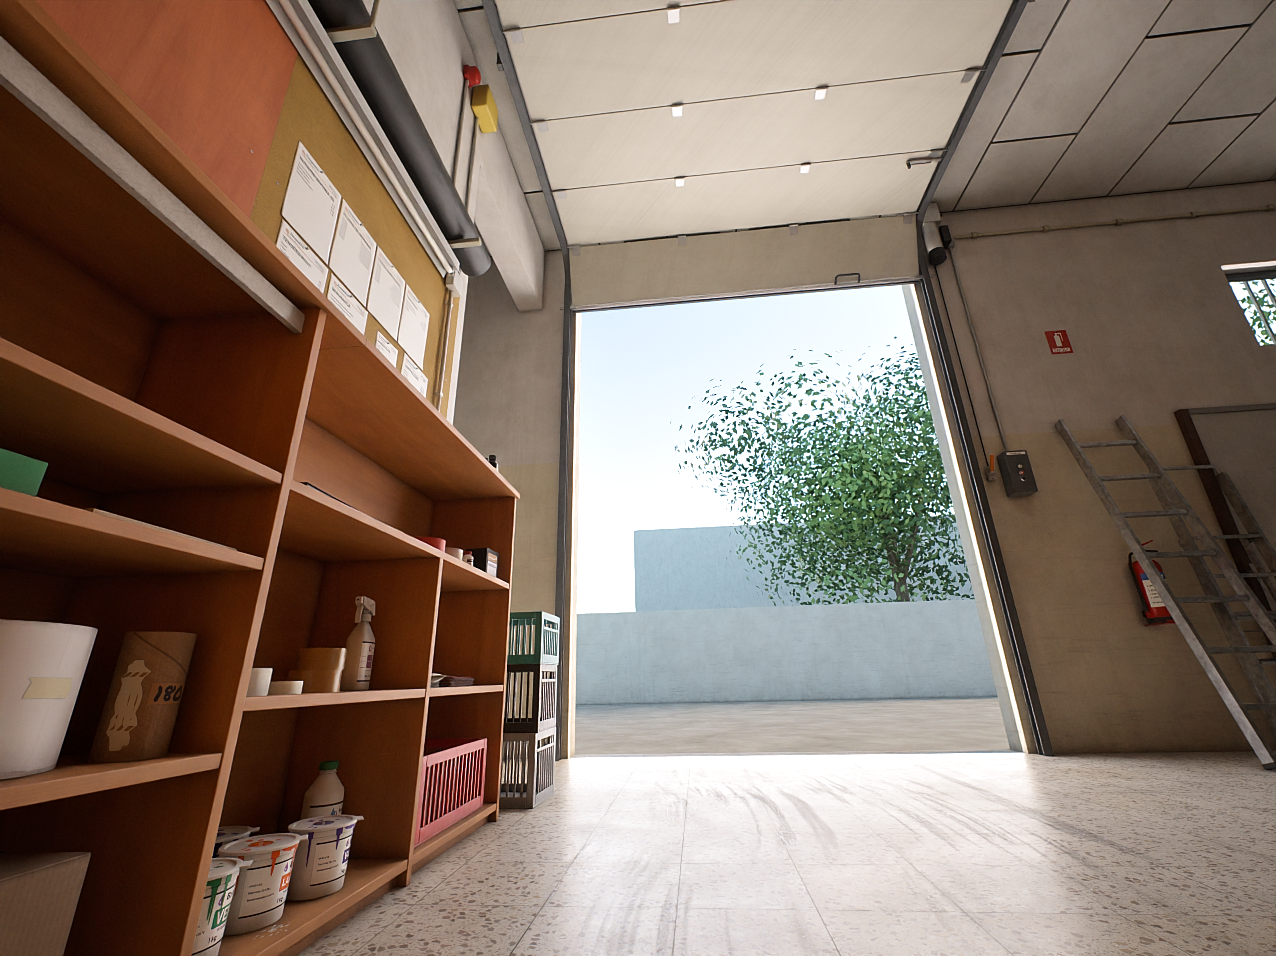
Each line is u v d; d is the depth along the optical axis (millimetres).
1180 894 1186
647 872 1399
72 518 662
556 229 4316
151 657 818
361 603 1449
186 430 820
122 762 765
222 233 951
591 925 1107
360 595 1607
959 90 3391
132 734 783
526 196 4287
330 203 1806
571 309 4534
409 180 2191
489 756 2009
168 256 999
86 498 1011
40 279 958
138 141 788
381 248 2107
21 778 645
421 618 1564
